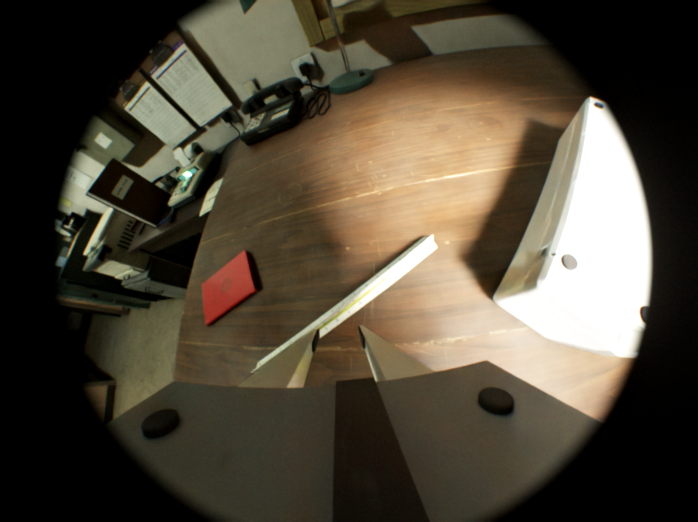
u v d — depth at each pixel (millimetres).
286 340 246
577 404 119
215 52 416
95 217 938
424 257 231
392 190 288
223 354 267
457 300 202
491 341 174
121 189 518
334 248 279
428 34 426
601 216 102
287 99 487
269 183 401
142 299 1259
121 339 1728
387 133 349
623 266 85
